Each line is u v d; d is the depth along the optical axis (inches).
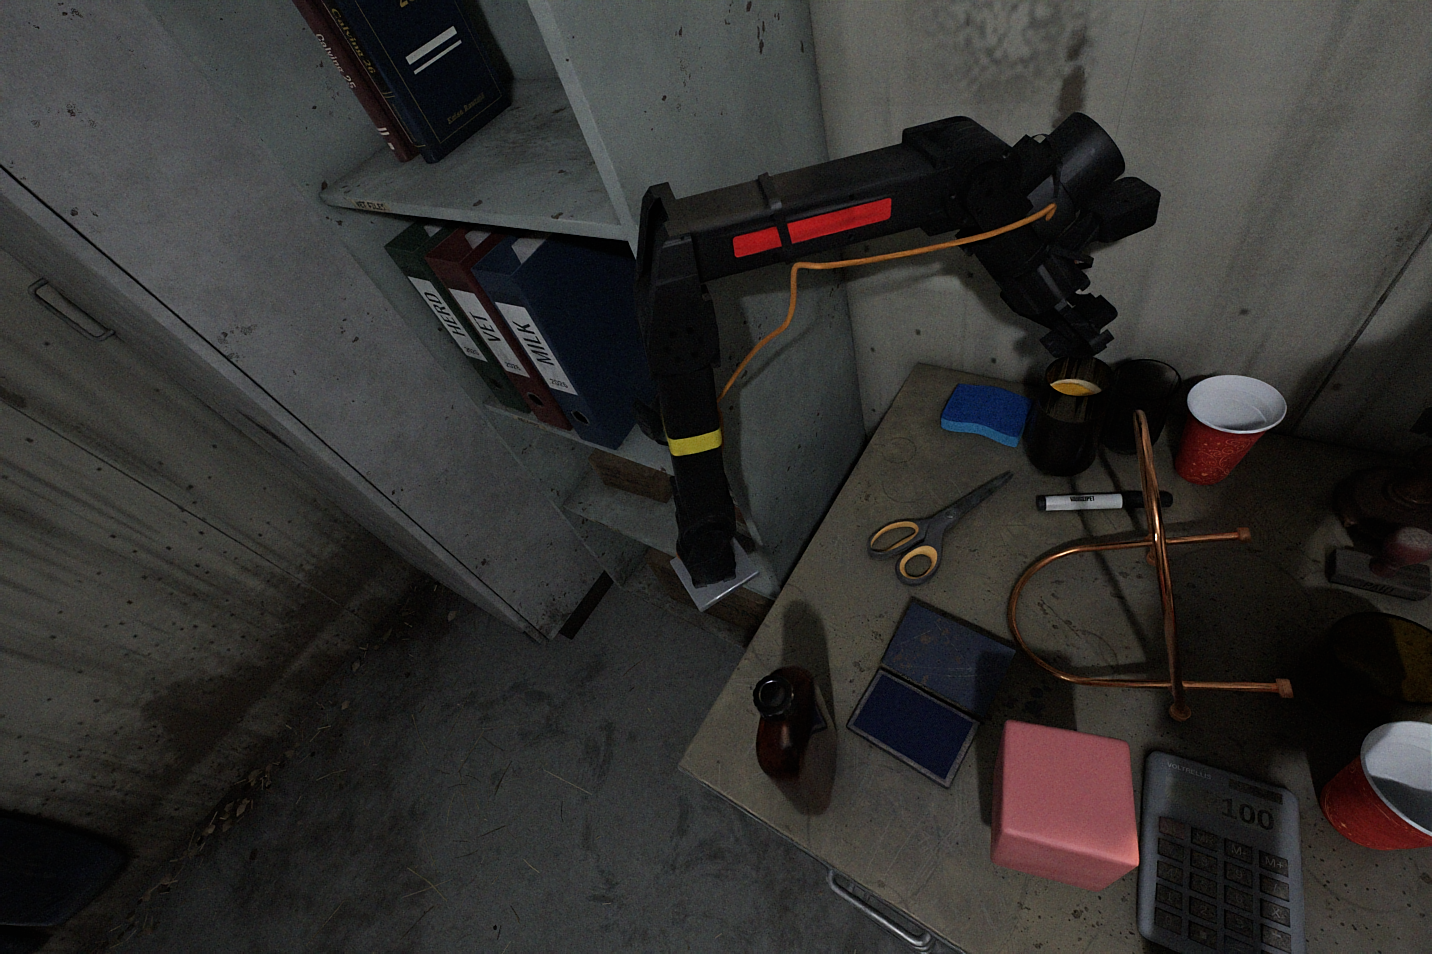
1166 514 27.45
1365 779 17.57
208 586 59.18
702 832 52.16
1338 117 19.65
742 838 51.11
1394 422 25.63
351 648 73.14
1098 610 25.79
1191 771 21.17
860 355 39.01
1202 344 27.15
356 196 30.97
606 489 54.22
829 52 25.96
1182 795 20.88
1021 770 16.86
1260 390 25.37
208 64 28.06
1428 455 22.97
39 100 26.53
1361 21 17.92
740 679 28.03
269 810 63.91
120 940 59.92
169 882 61.97
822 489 41.24
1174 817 20.64
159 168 29.97
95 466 50.28
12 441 46.31
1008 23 22.07
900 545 29.34
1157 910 19.46
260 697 66.25
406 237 35.40
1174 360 28.37
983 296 31.08
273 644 65.68
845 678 26.84
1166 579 16.84
